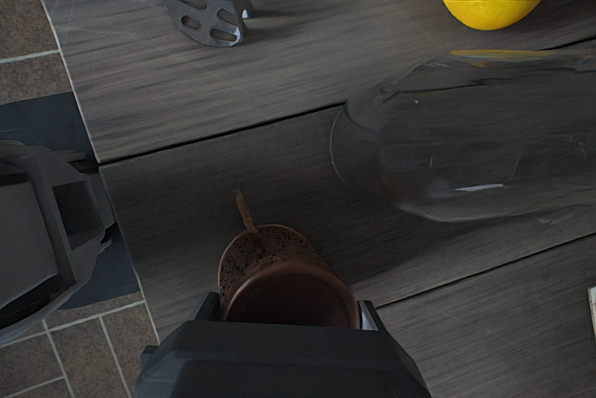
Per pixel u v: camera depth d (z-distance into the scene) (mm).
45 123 798
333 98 310
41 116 795
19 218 372
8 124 785
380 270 336
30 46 923
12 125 787
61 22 267
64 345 1019
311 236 320
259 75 297
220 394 133
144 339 1058
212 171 298
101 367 1045
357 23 307
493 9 271
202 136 294
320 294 215
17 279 352
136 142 285
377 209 329
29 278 368
